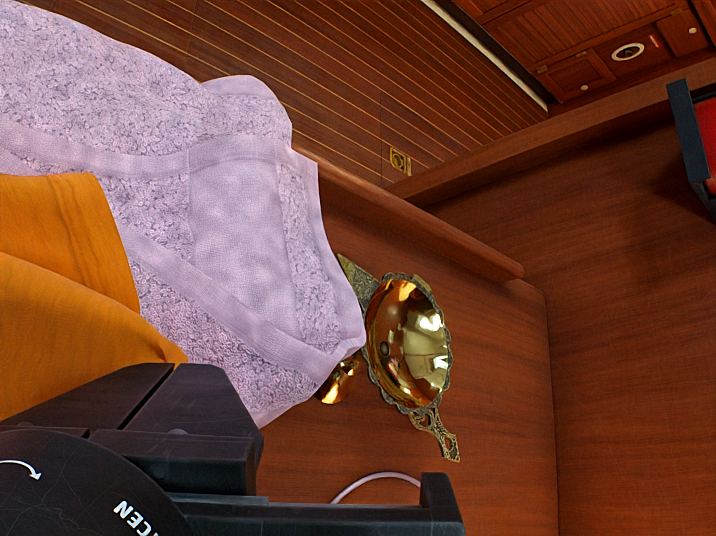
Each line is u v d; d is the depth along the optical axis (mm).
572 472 583
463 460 480
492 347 540
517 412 553
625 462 549
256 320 240
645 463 536
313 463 370
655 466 529
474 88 2378
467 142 2243
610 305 586
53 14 254
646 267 567
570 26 2329
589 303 602
